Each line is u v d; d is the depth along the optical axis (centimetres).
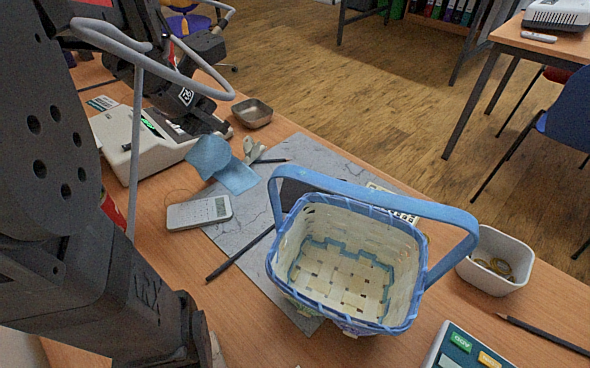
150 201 58.9
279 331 42.0
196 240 52.5
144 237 53.0
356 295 45.1
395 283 42.7
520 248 46.0
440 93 242.1
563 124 118.3
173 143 64.3
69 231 10.0
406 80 257.6
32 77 9.3
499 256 48.9
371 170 64.9
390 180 62.8
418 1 347.5
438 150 191.7
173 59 79.8
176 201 58.8
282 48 306.3
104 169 65.3
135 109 27.6
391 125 211.1
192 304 31.3
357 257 47.7
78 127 11.6
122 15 24.3
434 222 55.1
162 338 22.8
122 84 92.1
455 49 303.6
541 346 40.6
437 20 338.1
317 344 40.8
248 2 418.9
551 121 121.1
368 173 63.9
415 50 302.1
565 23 127.7
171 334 24.4
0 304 12.6
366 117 218.2
